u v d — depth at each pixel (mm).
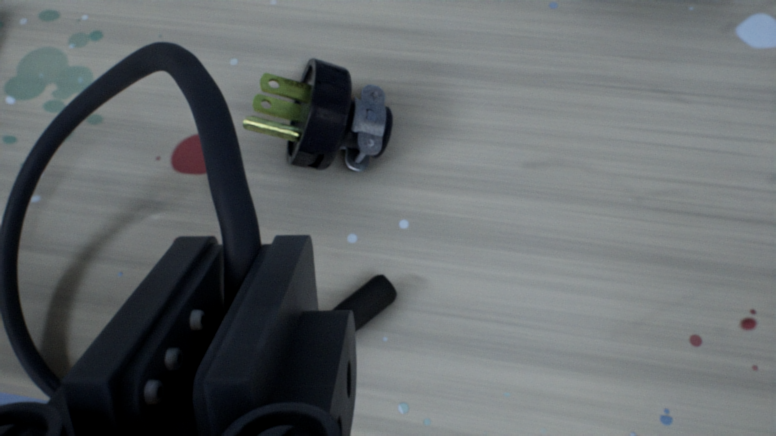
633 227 218
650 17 251
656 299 208
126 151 243
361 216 226
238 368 72
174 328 84
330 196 230
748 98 234
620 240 216
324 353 88
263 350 75
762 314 204
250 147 241
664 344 202
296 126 229
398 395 201
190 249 100
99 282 223
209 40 261
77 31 268
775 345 200
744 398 194
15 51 266
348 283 217
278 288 87
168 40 263
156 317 83
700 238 215
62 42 266
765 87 236
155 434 78
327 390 80
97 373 72
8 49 266
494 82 244
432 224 223
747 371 197
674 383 197
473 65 248
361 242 223
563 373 201
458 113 240
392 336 209
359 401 202
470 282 214
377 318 212
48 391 204
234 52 258
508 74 245
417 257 219
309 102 214
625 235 217
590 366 201
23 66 262
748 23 247
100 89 172
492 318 209
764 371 197
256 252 101
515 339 206
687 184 223
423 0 262
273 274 91
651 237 216
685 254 213
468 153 233
